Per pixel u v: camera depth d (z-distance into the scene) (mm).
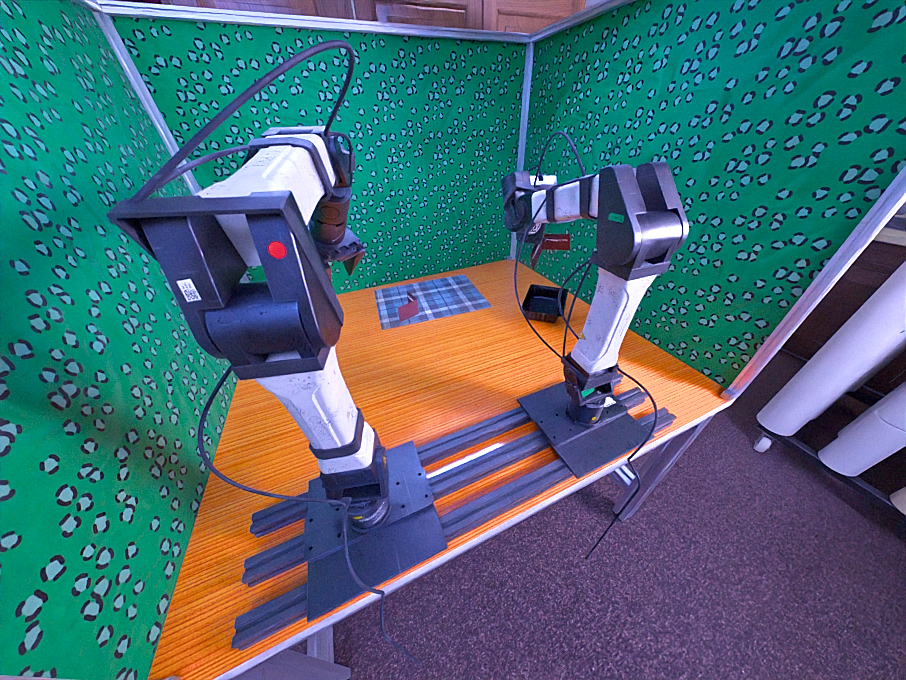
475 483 523
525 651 840
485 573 991
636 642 848
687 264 693
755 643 838
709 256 647
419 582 977
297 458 576
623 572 981
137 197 169
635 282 384
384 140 938
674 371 740
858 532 1052
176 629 380
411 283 1218
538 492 496
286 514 463
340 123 870
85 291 407
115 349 428
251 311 209
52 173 408
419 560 403
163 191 670
